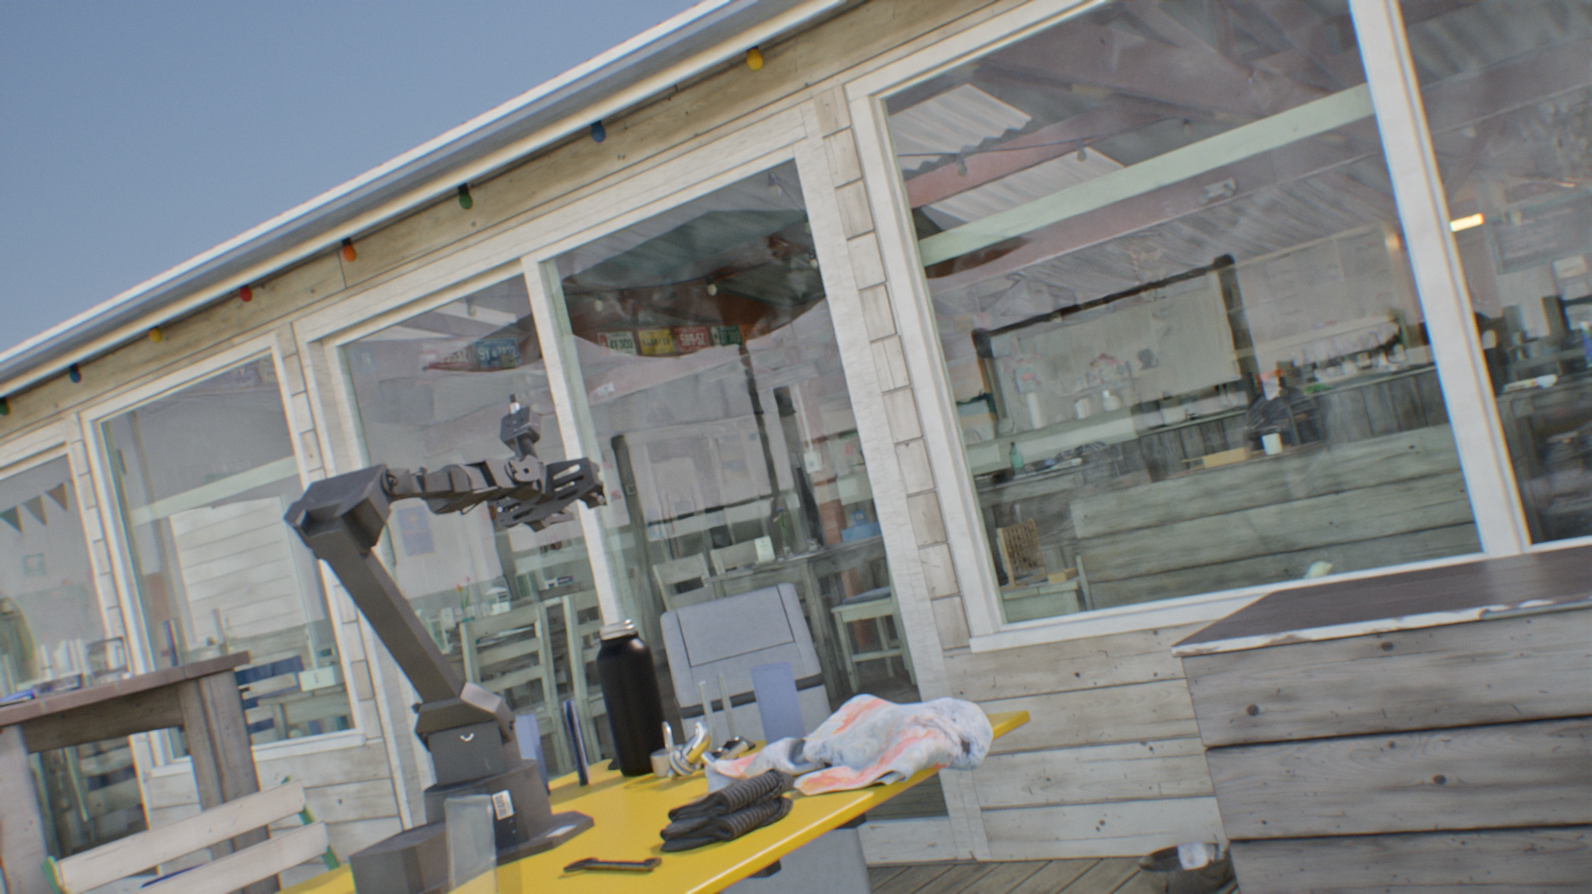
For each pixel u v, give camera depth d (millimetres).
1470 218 12800
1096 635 3747
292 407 5543
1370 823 2766
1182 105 5583
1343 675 2763
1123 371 11997
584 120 4107
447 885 1487
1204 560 5600
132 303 5275
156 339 5831
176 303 5294
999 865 3984
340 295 5317
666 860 1394
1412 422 10492
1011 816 3964
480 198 4861
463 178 4405
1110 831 3802
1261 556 5489
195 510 12595
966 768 1579
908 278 3982
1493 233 12087
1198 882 3352
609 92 3986
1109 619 3722
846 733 1627
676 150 4372
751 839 1397
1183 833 3690
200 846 2237
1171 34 5489
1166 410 11523
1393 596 2932
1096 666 3772
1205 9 6737
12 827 2894
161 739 6320
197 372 5880
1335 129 6768
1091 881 3647
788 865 3593
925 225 9126
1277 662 2830
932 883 3945
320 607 11662
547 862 1519
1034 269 13118
